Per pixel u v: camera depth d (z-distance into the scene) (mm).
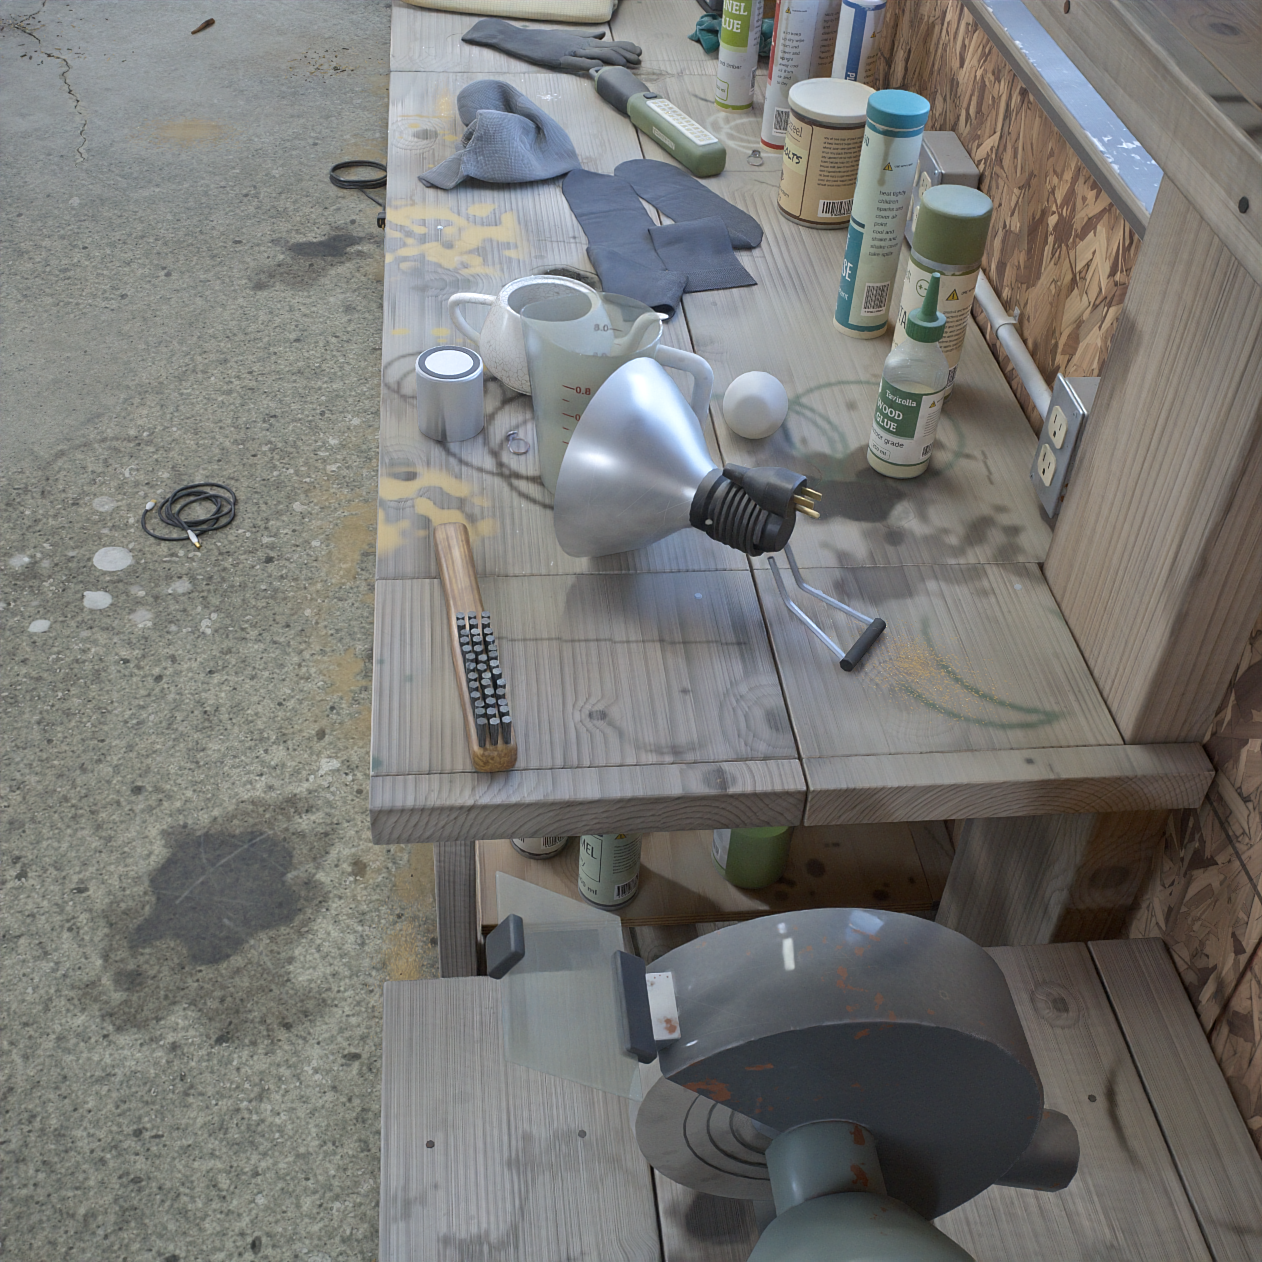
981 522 1320
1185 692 1097
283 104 4179
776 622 1206
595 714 1117
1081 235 1324
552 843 1655
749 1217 1011
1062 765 1104
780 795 1072
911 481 1361
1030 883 1329
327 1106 1912
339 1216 1805
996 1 1513
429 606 1197
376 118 4144
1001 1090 793
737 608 1216
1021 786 1094
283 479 2892
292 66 4380
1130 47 632
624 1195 1017
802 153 1673
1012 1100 801
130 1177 1827
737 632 1194
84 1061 1941
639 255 1646
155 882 2160
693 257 1645
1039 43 1432
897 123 1391
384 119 4142
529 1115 1057
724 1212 1012
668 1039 753
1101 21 659
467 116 1794
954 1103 797
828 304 1593
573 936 2068
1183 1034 1137
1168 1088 1102
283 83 4286
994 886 1419
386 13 4733
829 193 1691
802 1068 757
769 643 1198
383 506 1290
